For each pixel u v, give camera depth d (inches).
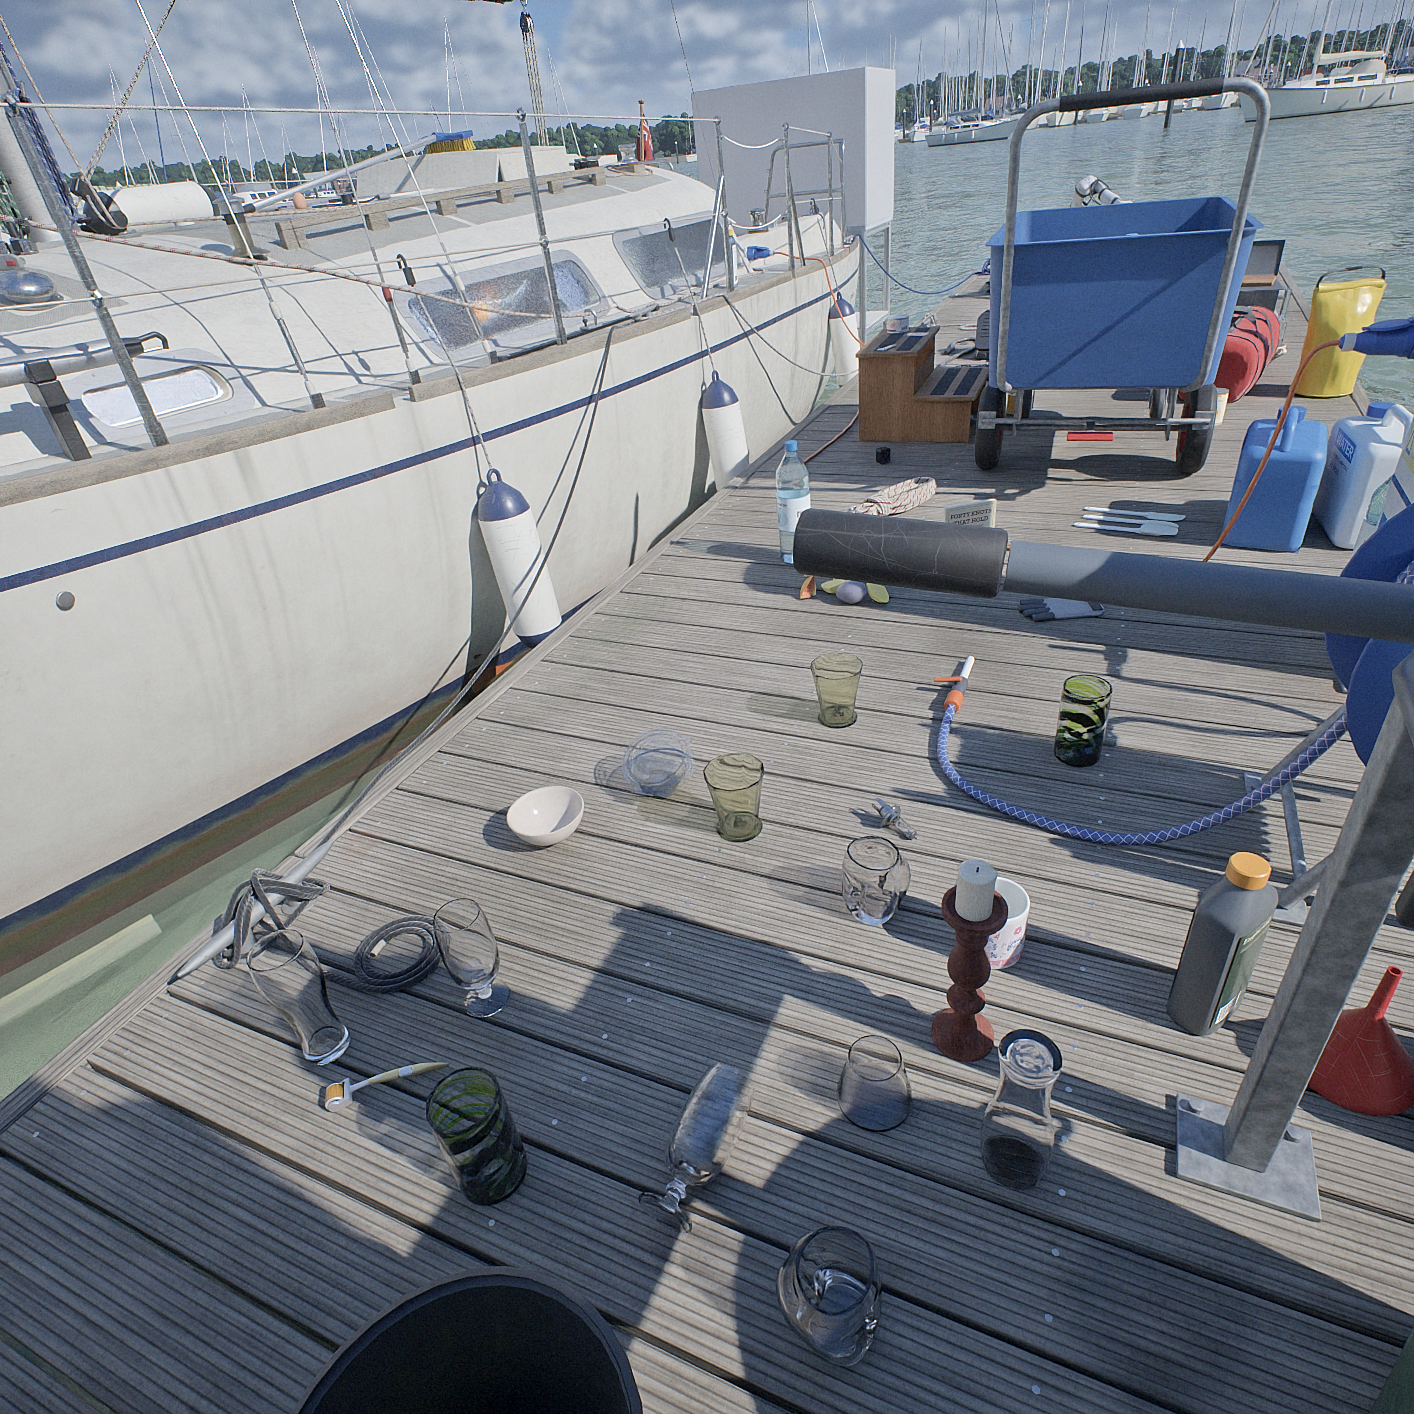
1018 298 90.49
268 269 92.15
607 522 116.95
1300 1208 34.05
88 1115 43.30
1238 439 111.46
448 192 117.59
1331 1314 31.38
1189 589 16.02
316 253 98.09
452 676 106.73
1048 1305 32.44
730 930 49.58
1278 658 67.74
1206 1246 33.58
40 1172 41.35
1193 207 109.84
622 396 110.42
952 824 55.25
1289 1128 36.40
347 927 52.65
